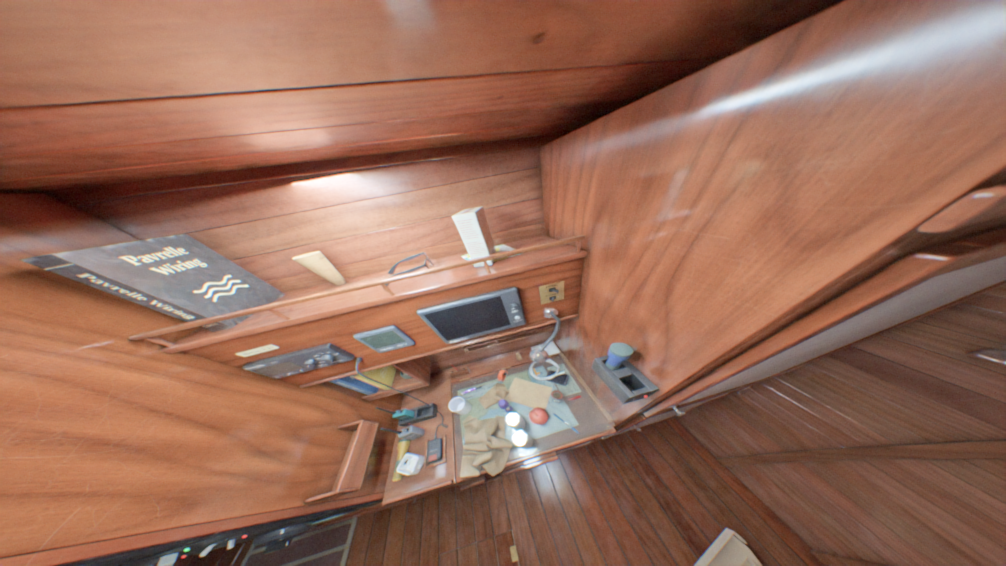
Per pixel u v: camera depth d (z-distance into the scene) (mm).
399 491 719
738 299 226
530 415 815
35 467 262
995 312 425
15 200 322
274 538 617
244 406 473
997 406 462
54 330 309
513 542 1038
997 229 157
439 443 814
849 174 136
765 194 175
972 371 472
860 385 639
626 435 1357
